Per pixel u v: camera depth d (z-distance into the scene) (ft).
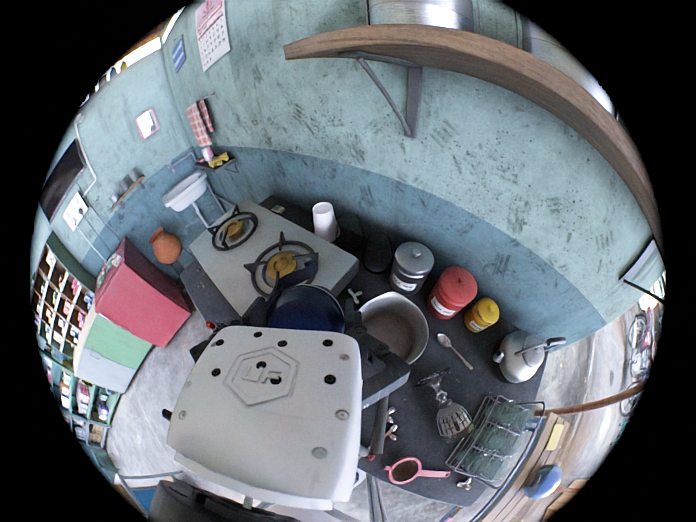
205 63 0.936
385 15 0.175
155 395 3.071
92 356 1.555
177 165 3.397
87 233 1.586
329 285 1.512
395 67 0.645
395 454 1.021
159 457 1.874
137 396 2.877
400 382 0.365
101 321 1.971
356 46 0.261
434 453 0.980
